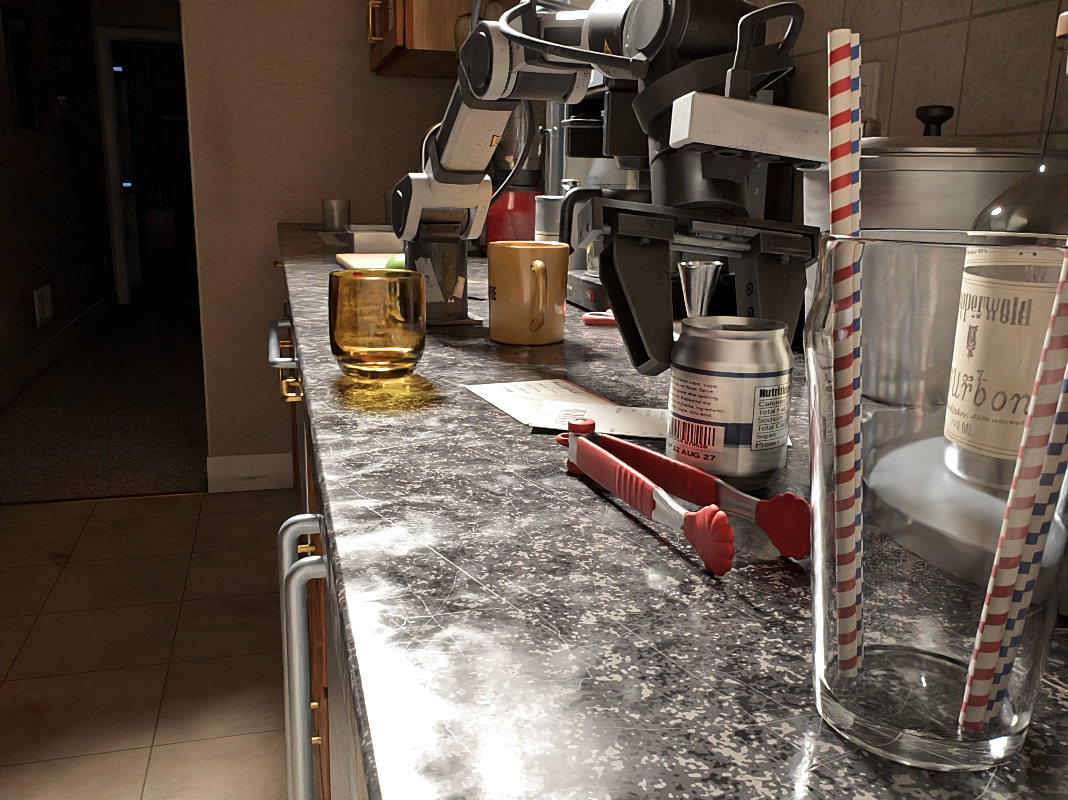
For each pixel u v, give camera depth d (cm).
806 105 118.4
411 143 322.2
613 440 53.1
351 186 320.2
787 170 123.2
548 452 58.8
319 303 123.7
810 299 77.7
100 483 337.5
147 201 949.3
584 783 26.8
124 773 176.5
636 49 60.0
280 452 334.1
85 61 696.2
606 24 64.4
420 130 322.0
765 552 43.7
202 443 389.1
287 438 333.6
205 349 319.9
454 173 98.4
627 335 55.3
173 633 229.5
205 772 177.1
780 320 56.2
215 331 319.4
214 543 285.0
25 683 206.5
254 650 222.0
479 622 36.3
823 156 52.1
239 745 185.4
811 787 26.9
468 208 108.0
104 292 728.0
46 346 532.8
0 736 187.4
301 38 306.2
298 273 159.6
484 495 50.7
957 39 92.4
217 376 322.8
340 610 37.6
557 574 40.8
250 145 309.3
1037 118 83.3
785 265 57.3
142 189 927.0
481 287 145.2
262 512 311.5
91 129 706.3
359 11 308.8
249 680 208.9
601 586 39.7
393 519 46.9
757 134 50.8
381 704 30.6
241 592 252.3
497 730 29.3
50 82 579.4
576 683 32.1
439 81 320.0
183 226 962.9
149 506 315.2
